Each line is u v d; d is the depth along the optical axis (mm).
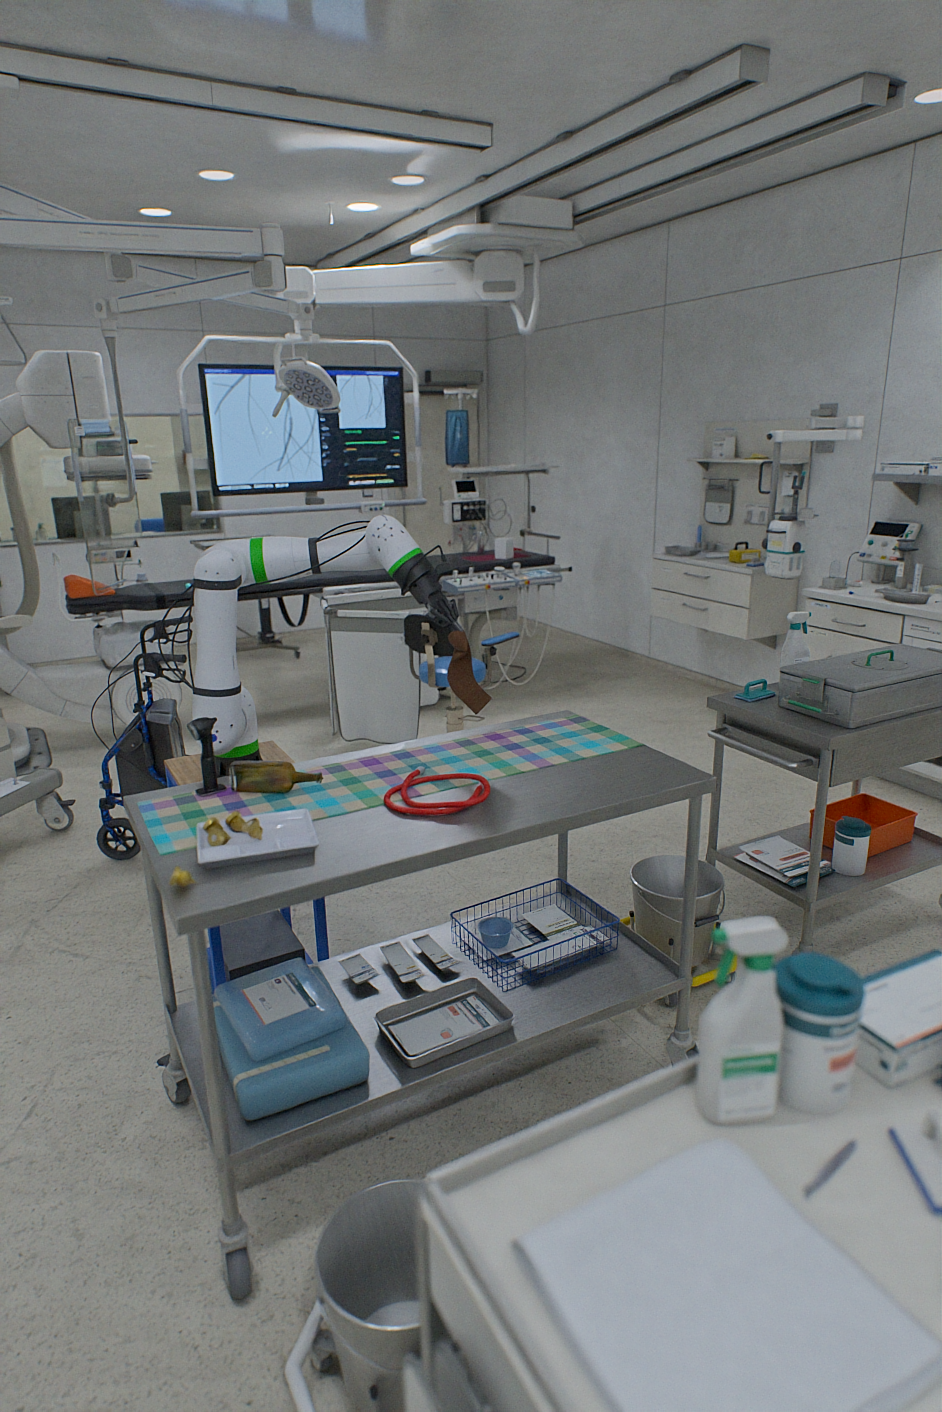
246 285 3543
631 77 3443
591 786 2137
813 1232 939
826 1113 1109
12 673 4844
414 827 1937
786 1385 792
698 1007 2753
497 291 5346
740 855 3088
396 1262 1734
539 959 2435
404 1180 1702
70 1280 1918
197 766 2589
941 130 4193
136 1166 2206
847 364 4826
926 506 4557
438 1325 1052
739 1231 935
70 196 4983
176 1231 2025
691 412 5906
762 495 5467
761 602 5238
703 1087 1091
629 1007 2273
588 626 7337
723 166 4434
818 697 2682
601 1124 1098
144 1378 1718
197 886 1705
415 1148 2238
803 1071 1094
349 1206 1663
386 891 3482
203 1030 1706
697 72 3366
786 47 3214
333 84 3445
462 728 4705
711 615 5479
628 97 3649
